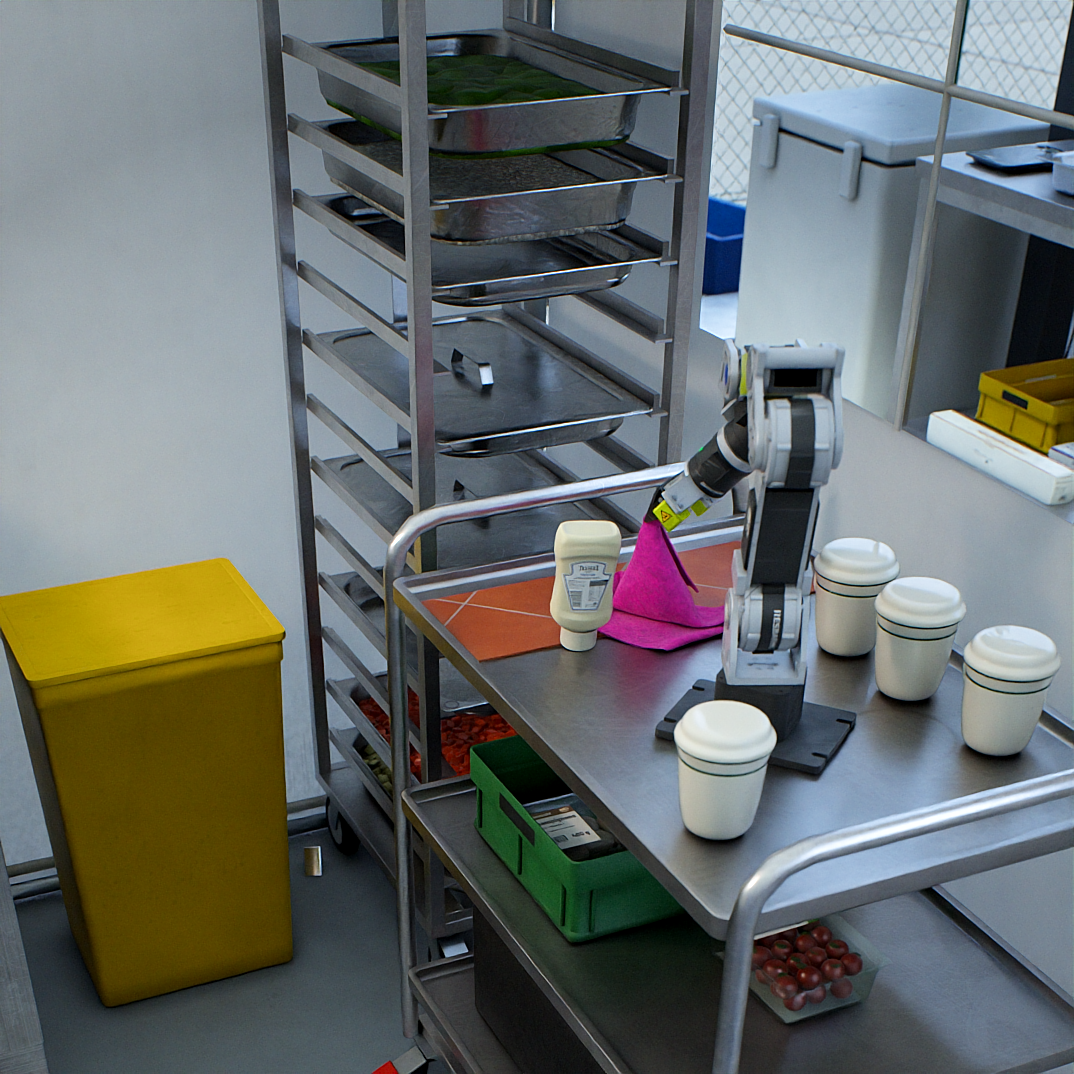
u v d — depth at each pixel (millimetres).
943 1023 1854
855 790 1673
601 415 2302
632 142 2222
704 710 1560
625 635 1945
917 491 2074
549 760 1727
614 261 2290
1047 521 1871
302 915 3018
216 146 2489
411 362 2141
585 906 1948
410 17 1894
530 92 2194
